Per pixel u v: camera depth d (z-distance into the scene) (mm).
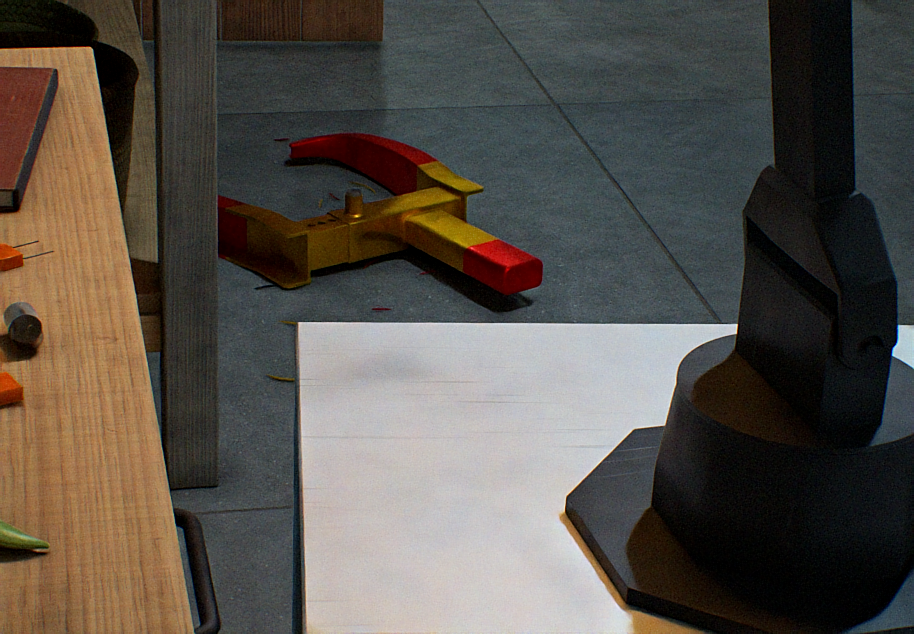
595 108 3557
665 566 970
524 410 1125
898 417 960
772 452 936
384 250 2909
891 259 3012
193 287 2218
